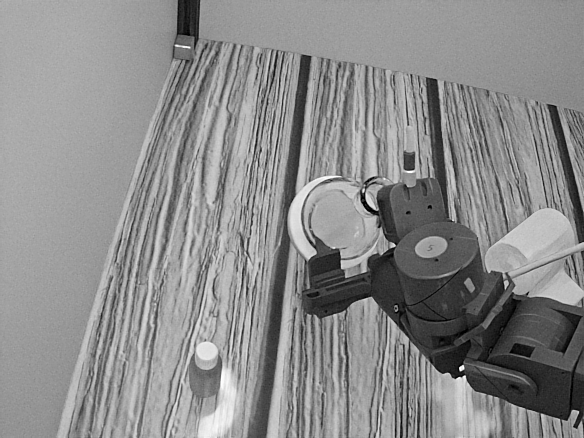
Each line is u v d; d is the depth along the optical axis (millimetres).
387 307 531
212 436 638
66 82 502
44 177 489
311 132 919
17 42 386
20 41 390
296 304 746
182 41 968
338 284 558
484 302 434
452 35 961
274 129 913
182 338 702
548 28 922
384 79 1013
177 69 967
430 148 931
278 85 971
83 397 643
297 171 871
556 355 402
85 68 546
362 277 564
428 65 1013
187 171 847
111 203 737
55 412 602
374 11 945
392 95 992
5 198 413
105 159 676
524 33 937
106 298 719
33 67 423
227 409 658
